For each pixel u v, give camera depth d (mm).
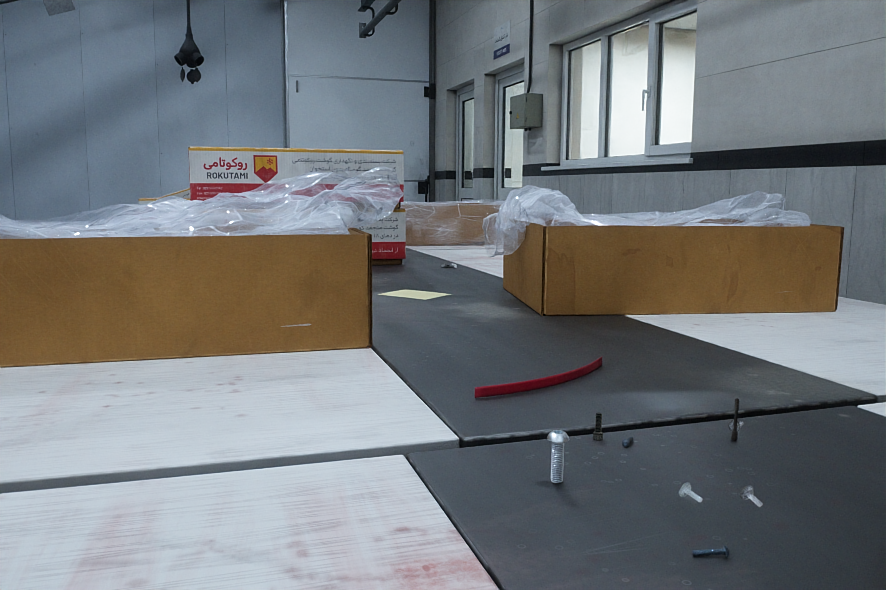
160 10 7888
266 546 471
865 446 661
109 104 7869
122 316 960
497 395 824
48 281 929
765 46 3495
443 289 1691
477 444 686
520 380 889
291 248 1009
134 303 962
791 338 1152
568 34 5428
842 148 3085
